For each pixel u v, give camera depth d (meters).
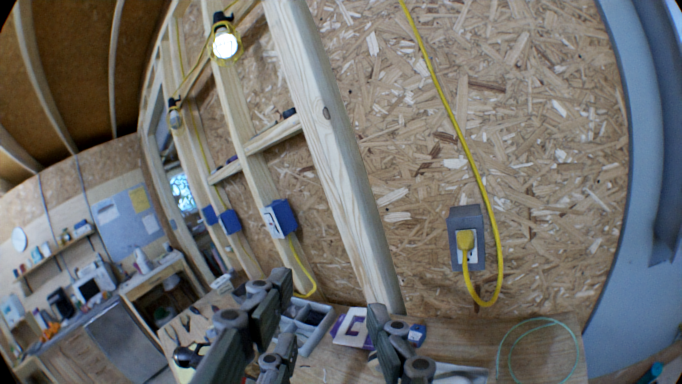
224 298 0.825
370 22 0.289
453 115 0.272
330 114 0.426
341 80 0.359
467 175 0.313
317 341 0.487
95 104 0.921
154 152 1.469
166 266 1.482
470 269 0.313
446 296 0.417
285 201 0.658
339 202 0.483
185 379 0.362
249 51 0.545
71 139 0.908
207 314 0.717
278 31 0.388
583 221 0.214
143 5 0.523
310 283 0.760
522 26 0.175
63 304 0.575
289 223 0.659
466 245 0.269
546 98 0.201
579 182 0.206
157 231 1.871
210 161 0.871
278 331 0.546
